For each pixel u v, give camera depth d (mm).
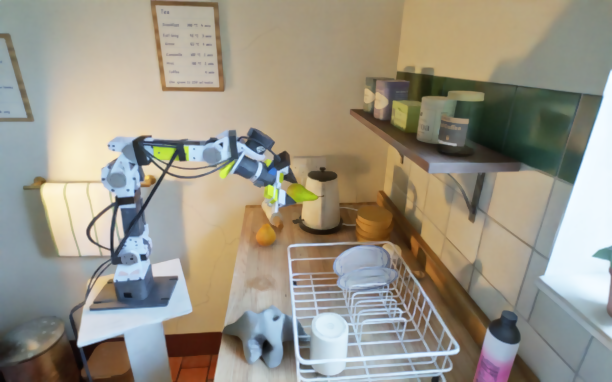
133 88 1275
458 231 909
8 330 1623
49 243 1476
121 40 1212
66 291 1573
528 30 648
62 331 1484
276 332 706
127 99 1288
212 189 1454
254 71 1293
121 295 907
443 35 970
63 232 1364
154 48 1232
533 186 643
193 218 1496
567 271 625
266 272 1032
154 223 1488
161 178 808
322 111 1374
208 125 1352
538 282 610
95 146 1341
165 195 1444
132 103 1295
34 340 1406
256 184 888
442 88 981
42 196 1299
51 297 1578
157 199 1448
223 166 792
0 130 1286
